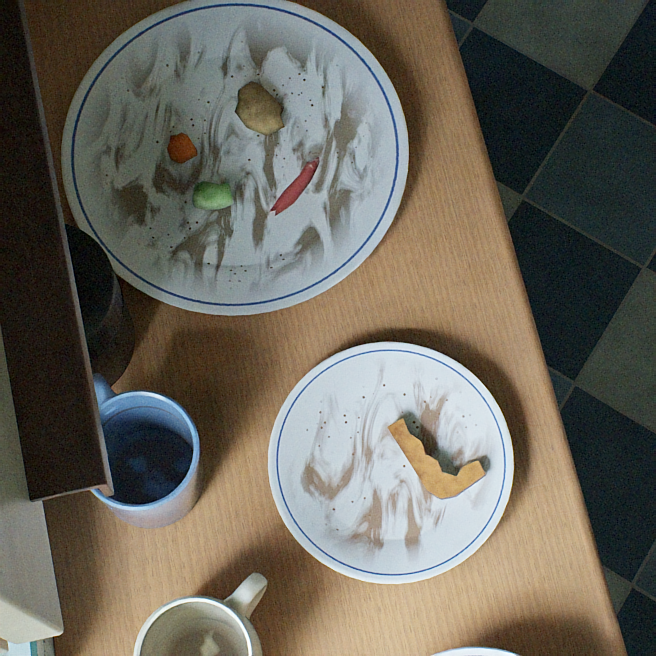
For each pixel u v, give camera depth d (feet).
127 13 3.874
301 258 3.637
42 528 1.656
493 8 7.233
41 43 3.846
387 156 3.695
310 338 3.618
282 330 3.624
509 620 3.423
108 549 3.462
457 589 3.443
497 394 3.581
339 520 3.449
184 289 3.586
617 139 7.035
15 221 1.700
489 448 3.475
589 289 6.812
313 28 3.793
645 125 7.057
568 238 6.885
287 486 3.441
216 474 3.517
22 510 1.540
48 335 1.660
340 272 3.592
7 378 1.631
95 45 3.846
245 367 3.595
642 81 7.125
